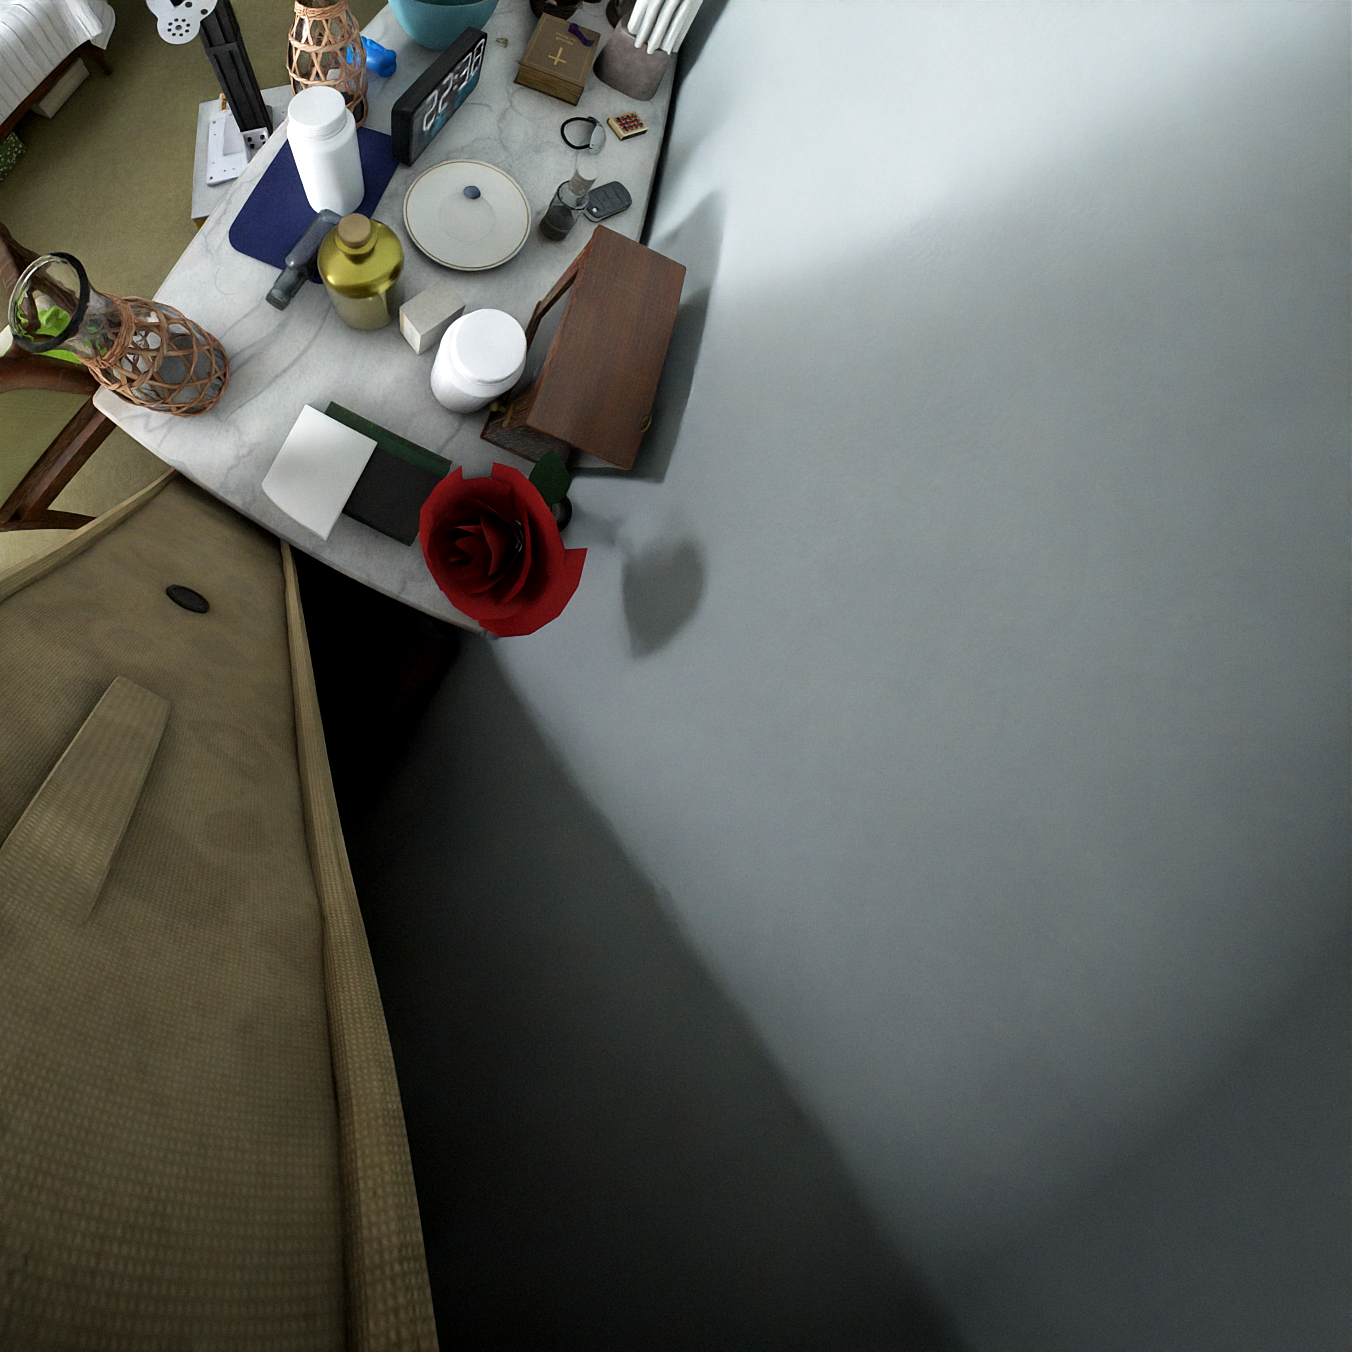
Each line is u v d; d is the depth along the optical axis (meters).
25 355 0.570
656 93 0.677
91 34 1.523
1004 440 0.058
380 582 0.408
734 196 0.358
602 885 0.071
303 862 0.064
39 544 1.038
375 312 0.455
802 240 0.232
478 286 0.537
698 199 0.448
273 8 1.959
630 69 0.636
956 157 0.109
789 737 0.074
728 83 0.459
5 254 0.750
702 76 0.579
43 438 0.693
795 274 0.229
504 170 0.603
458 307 0.439
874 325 0.147
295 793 0.101
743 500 0.191
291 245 0.551
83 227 1.480
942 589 0.057
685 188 0.504
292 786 0.104
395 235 0.428
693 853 0.059
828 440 0.151
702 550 0.200
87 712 0.088
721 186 0.395
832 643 0.088
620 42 0.613
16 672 0.084
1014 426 0.055
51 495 0.831
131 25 1.959
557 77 0.624
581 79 0.623
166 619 0.184
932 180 0.125
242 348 0.504
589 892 0.071
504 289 0.536
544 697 0.246
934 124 0.125
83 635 0.129
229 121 0.913
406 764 0.356
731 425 0.236
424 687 0.426
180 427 0.466
